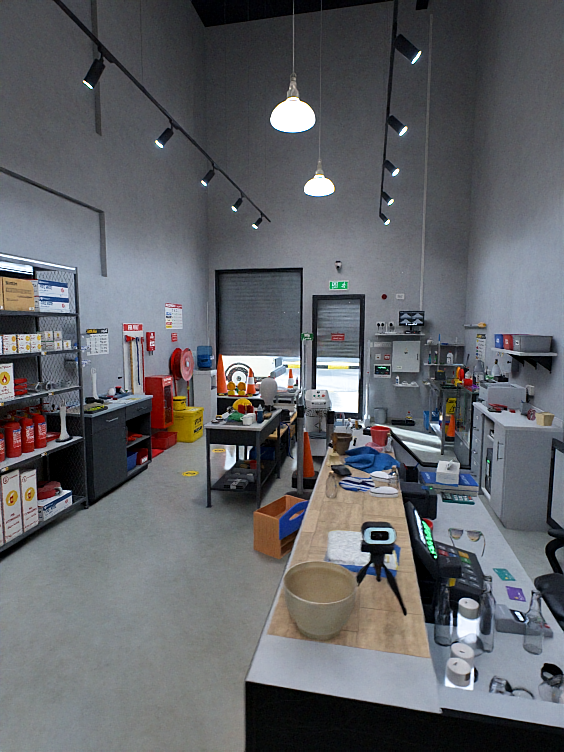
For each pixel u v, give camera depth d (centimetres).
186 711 201.3
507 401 447.8
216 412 800.2
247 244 832.4
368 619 100.6
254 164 814.4
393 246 779.9
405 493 225.0
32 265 348.0
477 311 681.6
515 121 518.1
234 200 828.8
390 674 84.9
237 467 488.5
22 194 406.5
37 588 295.3
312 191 611.8
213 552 342.7
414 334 759.3
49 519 373.5
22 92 394.7
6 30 384.7
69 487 433.5
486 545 198.6
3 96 374.7
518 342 403.1
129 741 186.7
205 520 399.0
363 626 98.3
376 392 812.0
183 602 280.6
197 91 779.7
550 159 412.0
